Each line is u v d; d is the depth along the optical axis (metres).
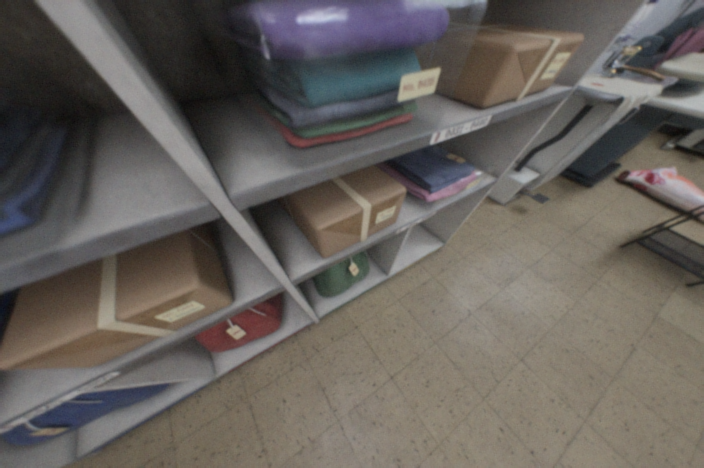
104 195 0.273
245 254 0.626
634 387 0.979
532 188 1.736
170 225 0.259
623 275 1.357
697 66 1.320
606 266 1.399
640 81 1.161
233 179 0.299
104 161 0.323
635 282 1.326
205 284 0.426
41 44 0.342
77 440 0.777
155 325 0.425
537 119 0.689
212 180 0.247
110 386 0.504
